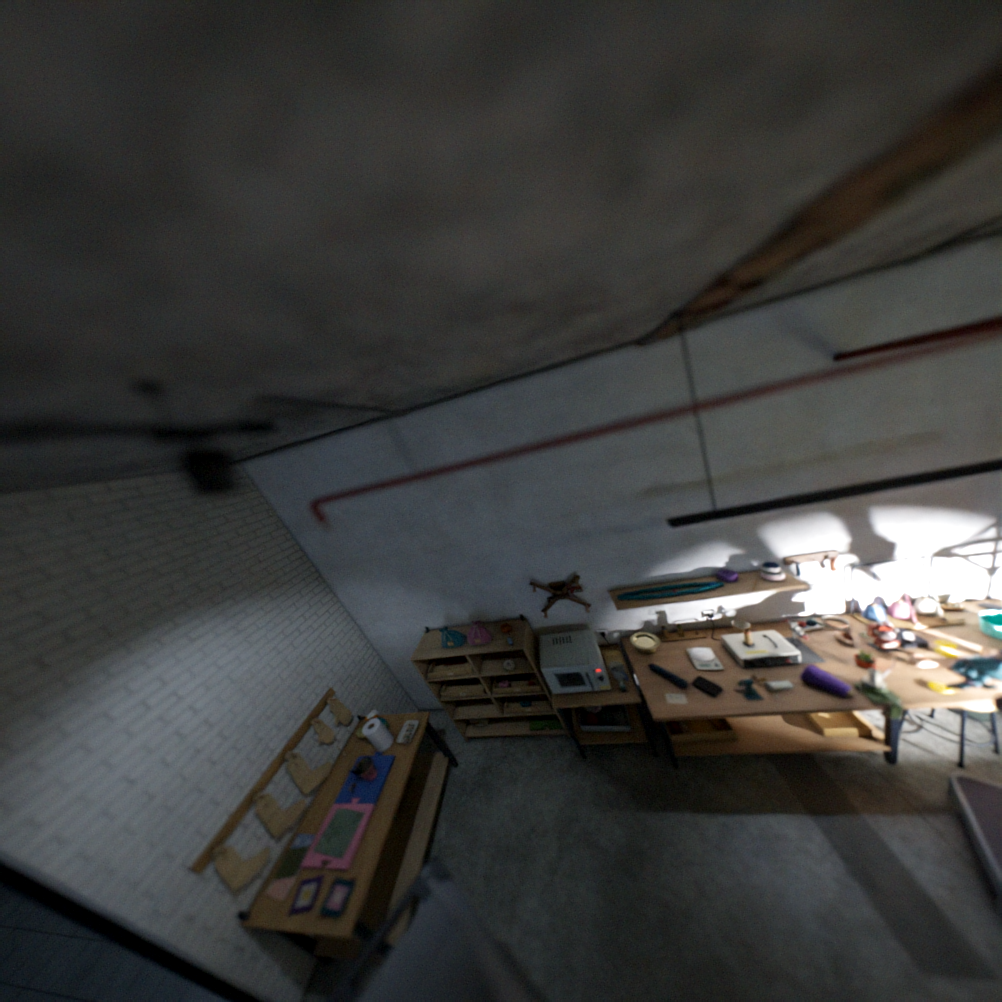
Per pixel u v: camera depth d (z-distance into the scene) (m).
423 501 2.183
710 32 0.258
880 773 1.819
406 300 0.565
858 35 0.294
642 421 0.799
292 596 2.276
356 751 2.174
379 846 1.597
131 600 1.485
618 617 2.379
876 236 0.908
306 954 1.637
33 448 0.822
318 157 0.276
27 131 0.209
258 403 0.946
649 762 2.175
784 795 1.833
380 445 2.055
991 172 0.677
